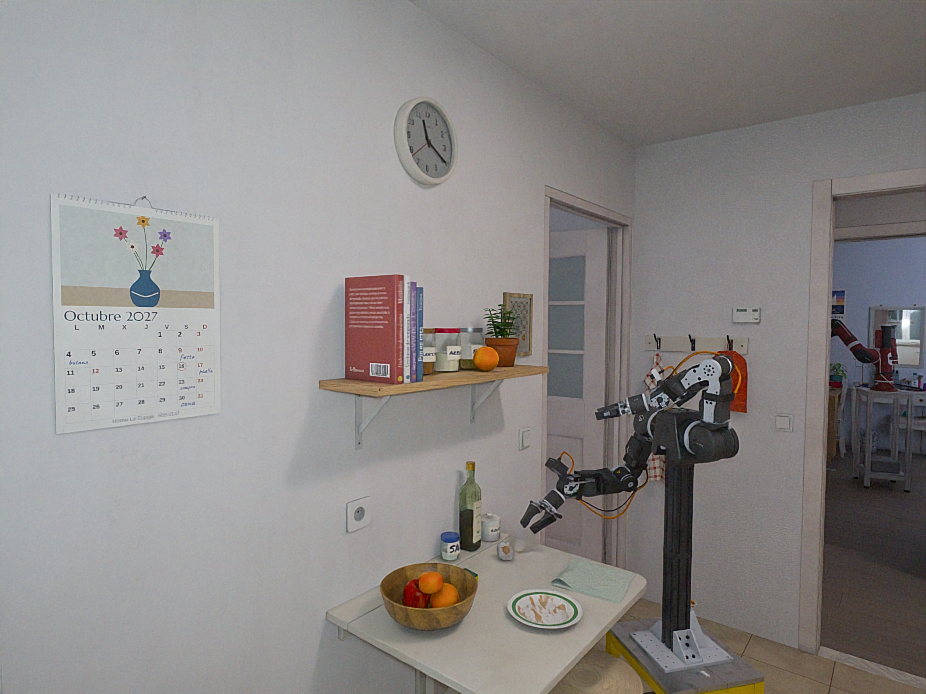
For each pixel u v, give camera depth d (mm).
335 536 1470
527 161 2148
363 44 1493
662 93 2267
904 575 3321
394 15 1578
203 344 1171
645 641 1786
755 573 2671
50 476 972
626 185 2903
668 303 2894
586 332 3073
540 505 1865
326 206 1414
